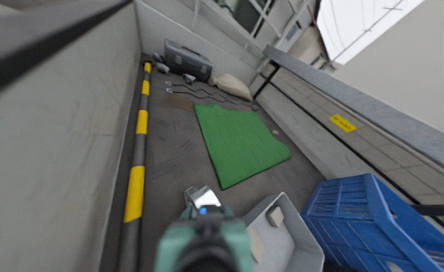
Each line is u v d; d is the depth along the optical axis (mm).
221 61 1053
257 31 1034
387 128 502
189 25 798
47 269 108
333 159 792
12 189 86
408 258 259
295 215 362
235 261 84
